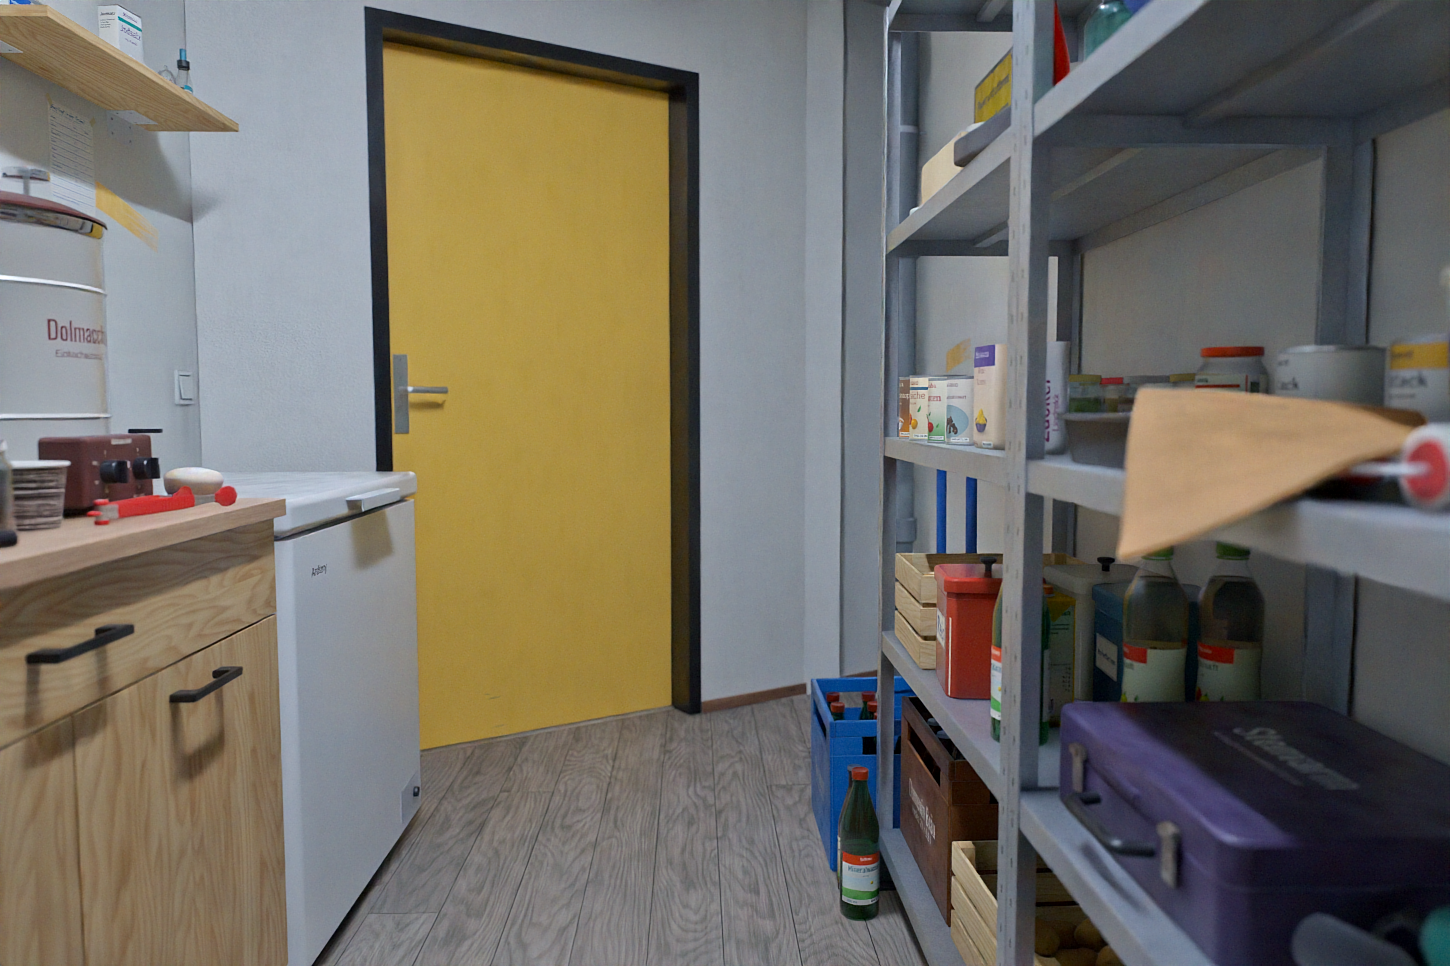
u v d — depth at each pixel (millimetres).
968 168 1453
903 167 3424
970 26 2071
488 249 3053
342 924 2026
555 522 3220
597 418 3276
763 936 1978
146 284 2332
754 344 3455
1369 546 594
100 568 1167
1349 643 1229
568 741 3133
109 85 2008
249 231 2611
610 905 2102
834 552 3615
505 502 3128
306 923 1773
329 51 2687
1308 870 834
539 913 2069
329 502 1881
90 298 1402
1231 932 842
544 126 3123
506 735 3184
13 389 1297
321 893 1845
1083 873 1036
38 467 1190
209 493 1549
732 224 3380
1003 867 1287
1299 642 1346
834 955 1910
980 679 1642
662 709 3458
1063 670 1500
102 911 1168
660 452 3406
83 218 1385
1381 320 1183
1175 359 1689
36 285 1315
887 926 2016
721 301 3375
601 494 3299
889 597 2154
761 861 2305
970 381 1645
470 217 3018
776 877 2226
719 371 3387
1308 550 653
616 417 3312
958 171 1605
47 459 1324
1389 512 611
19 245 1296
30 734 1048
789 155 3485
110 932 1184
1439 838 840
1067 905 1770
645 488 3384
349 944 1951
